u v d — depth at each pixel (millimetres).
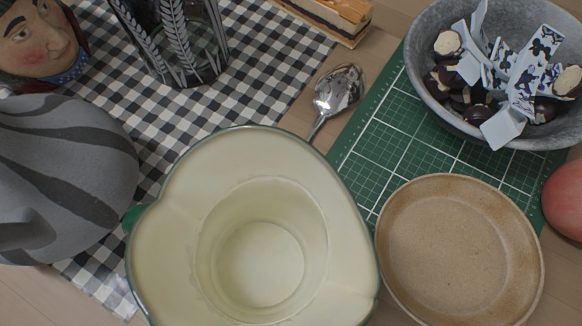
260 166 235
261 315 292
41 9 339
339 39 424
